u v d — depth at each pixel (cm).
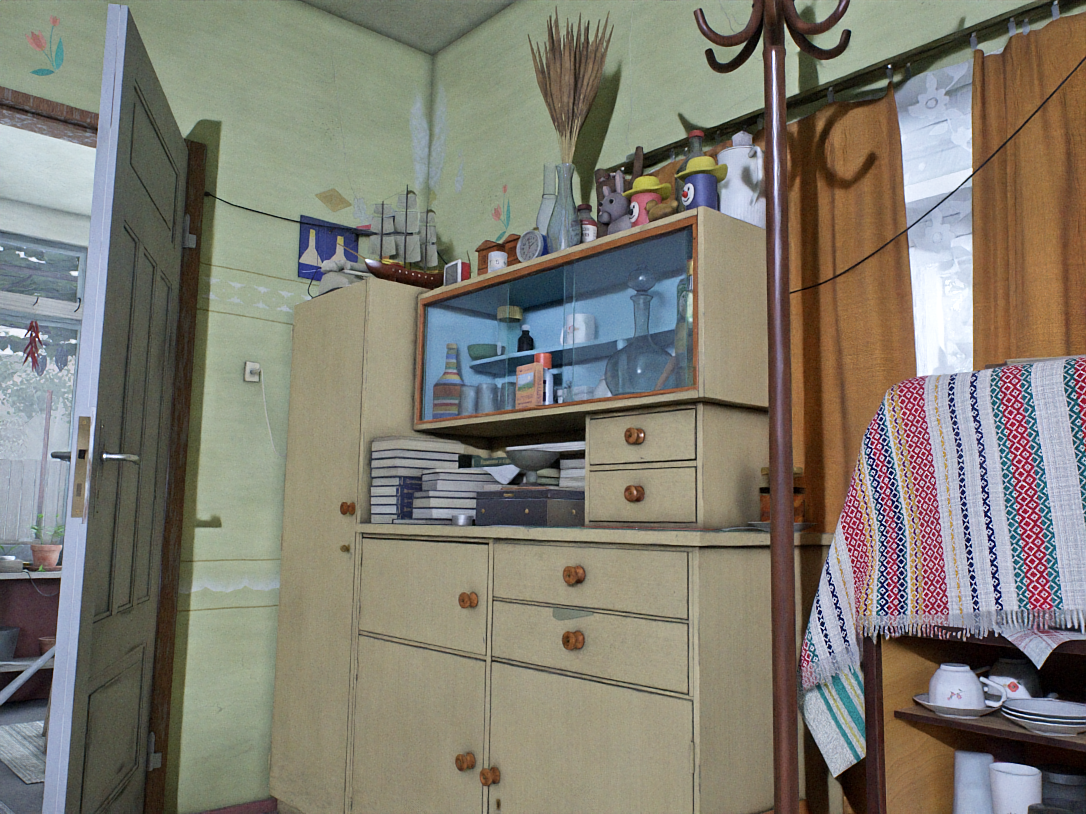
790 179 203.3
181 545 260.2
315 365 270.3
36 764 313.5
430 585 215.2
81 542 178.7
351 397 252.2
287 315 287.8
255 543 274.6
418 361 256.6
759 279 194.2
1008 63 171.5
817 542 178.0
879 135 190.7
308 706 253.8
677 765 155.4
